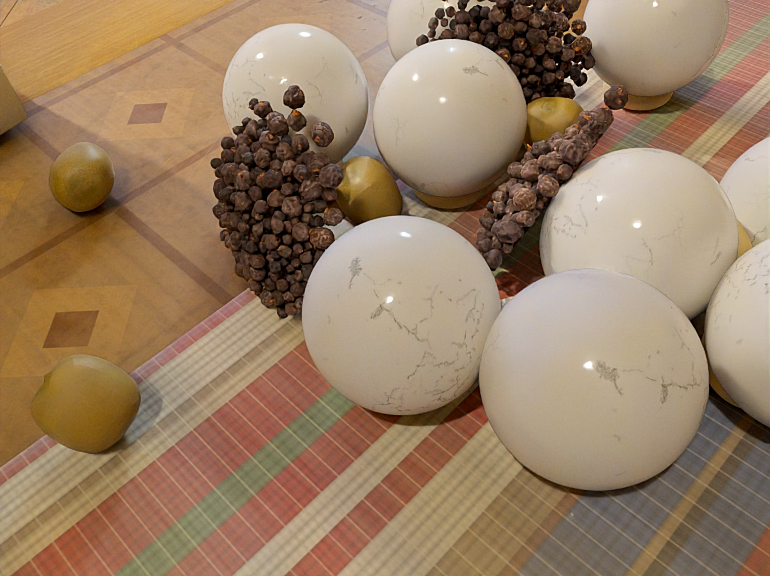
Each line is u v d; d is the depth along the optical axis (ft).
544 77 1.635
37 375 1.362
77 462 1.221
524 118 1.435
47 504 1.174
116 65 2.088
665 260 1.077
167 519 1.148
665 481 1.141
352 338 1.021
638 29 1.554
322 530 1.121
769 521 1.088
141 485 1.188
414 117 1.365
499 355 0.988
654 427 0.902
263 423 1.254
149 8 2.273
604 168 1.151
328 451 1.212
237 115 1.482
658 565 1.055
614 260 1.098
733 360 1.035
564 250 1.158
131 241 1.591
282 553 1.101
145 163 1.774
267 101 1.408
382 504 1.144
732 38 1.974
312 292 1.086
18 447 1.261
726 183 1.297
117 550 1.119
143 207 1.665
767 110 1.754
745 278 1.038
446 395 1.075
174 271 1.522
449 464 1.182
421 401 1.066
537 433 0.941
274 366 1.331
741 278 1.046
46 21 2.257
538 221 1.546
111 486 1.189
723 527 1.087
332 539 1.111
